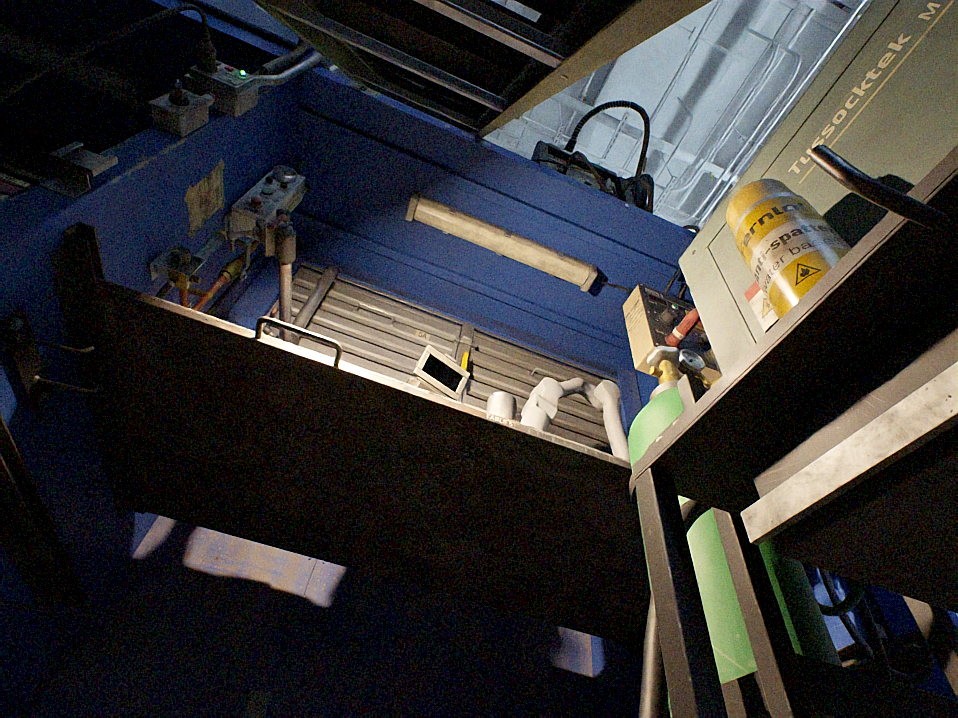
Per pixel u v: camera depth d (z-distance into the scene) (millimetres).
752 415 385
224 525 1214
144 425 972
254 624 1319
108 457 1013
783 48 4177
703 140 5212
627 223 1541
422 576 1281
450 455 930
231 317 1386
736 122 4770
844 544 308
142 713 1124
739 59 4549
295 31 890
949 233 276
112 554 1204
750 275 541
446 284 1763
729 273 580
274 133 1306
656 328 1363
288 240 1003
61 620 1065
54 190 692
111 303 768
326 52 1094
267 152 1303
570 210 1533
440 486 1001
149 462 1060
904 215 251
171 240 982
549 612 1342
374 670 1348
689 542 580
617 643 1431
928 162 379
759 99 4910
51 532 878
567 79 441
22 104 1483
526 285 1730
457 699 1373
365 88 1397
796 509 312
